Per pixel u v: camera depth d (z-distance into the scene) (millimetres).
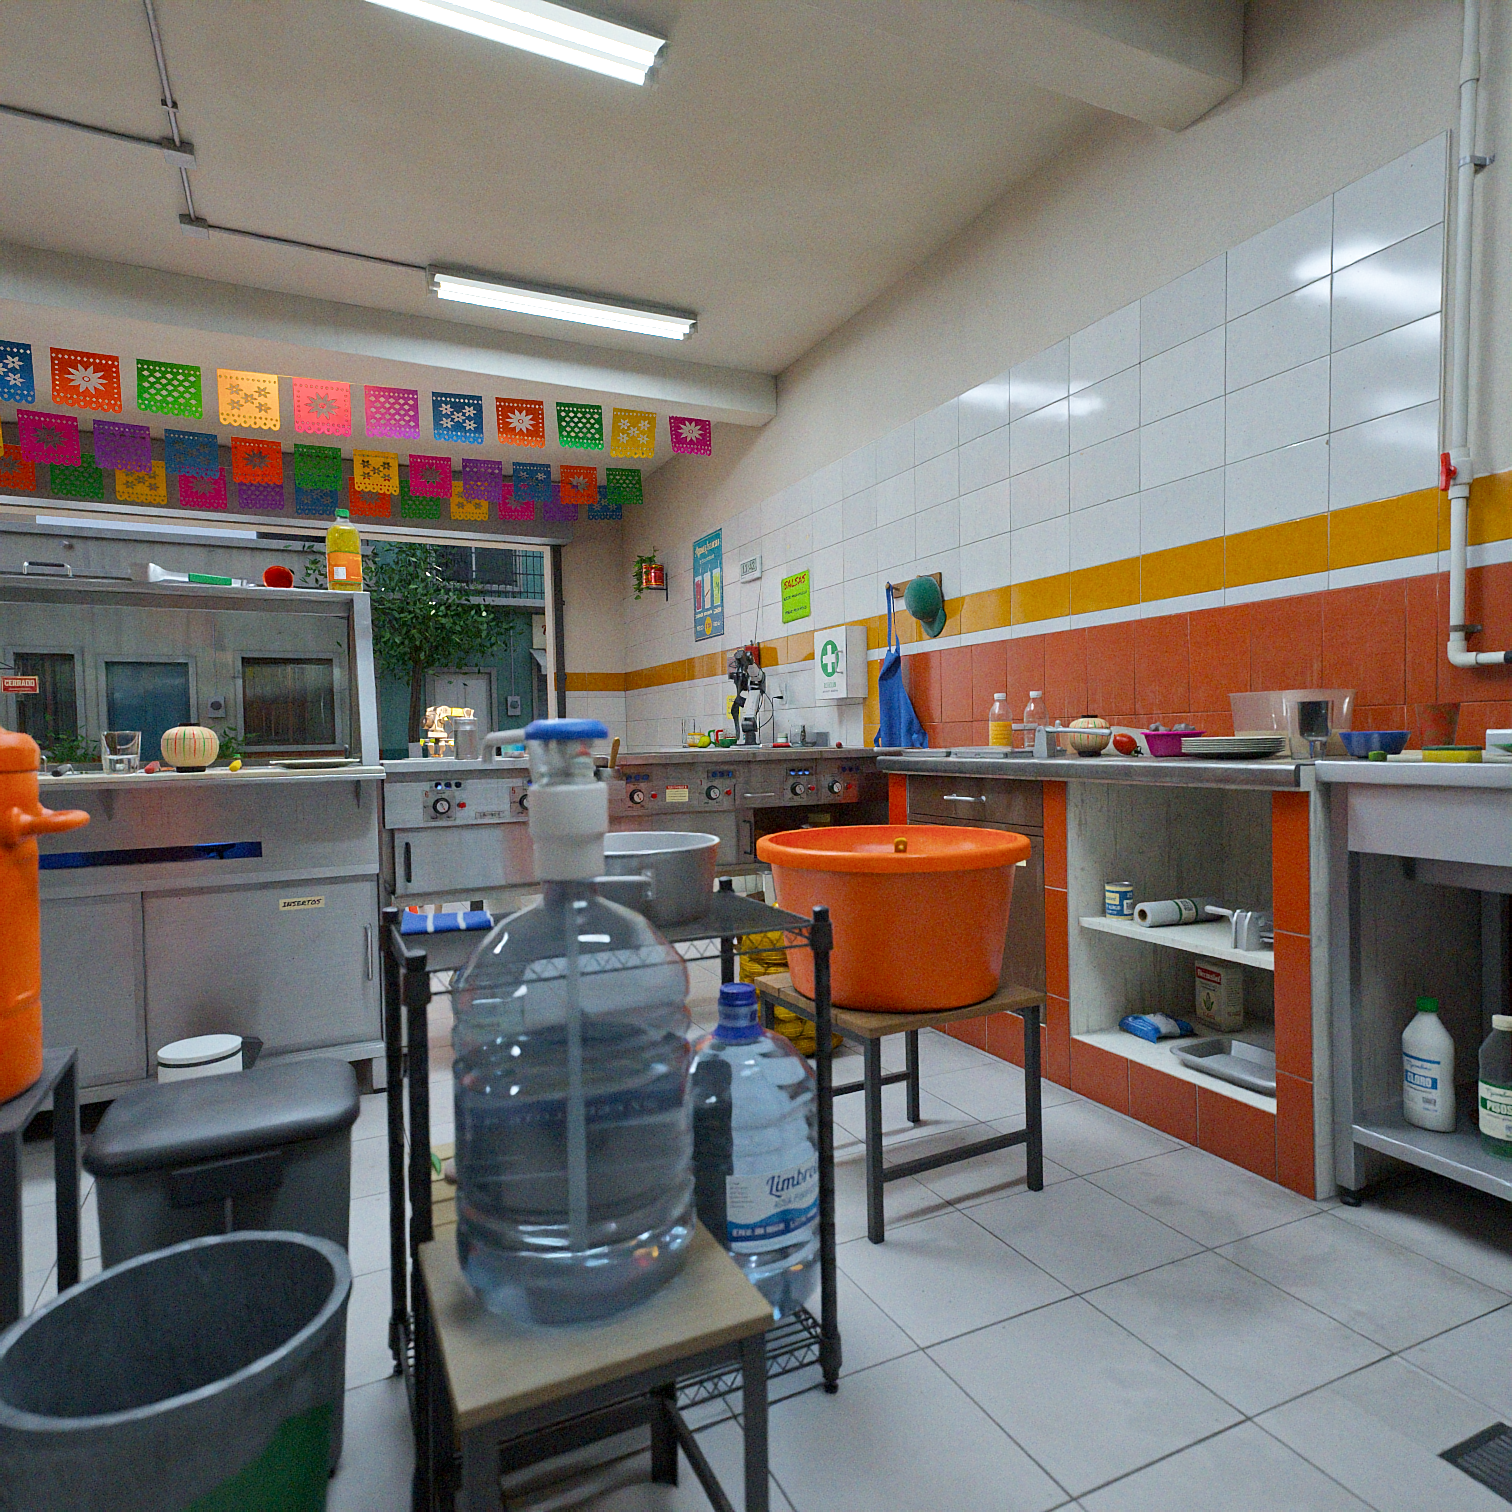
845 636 4540
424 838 2820
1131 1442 1340
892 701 4272
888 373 4379
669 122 3179
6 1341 965
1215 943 2266
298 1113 1262
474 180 3483
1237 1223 1912
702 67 2929
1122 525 3170
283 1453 947
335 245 3920
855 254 4055
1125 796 2680
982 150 3370
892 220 3800
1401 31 2387
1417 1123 1946
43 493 6056
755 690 5457
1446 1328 1587
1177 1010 2779
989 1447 1332
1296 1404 1412
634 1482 1283
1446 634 2307
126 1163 1165
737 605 5925
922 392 4150
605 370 4950
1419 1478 1281
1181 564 2967
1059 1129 2361
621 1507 1244
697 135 3248
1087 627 3322
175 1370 1116
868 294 4420
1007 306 3653
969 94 3081
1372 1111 2029
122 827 2432
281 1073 1397
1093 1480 1274
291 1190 1252
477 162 3378
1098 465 3256
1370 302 2448
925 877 1856
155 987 2498
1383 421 2424
